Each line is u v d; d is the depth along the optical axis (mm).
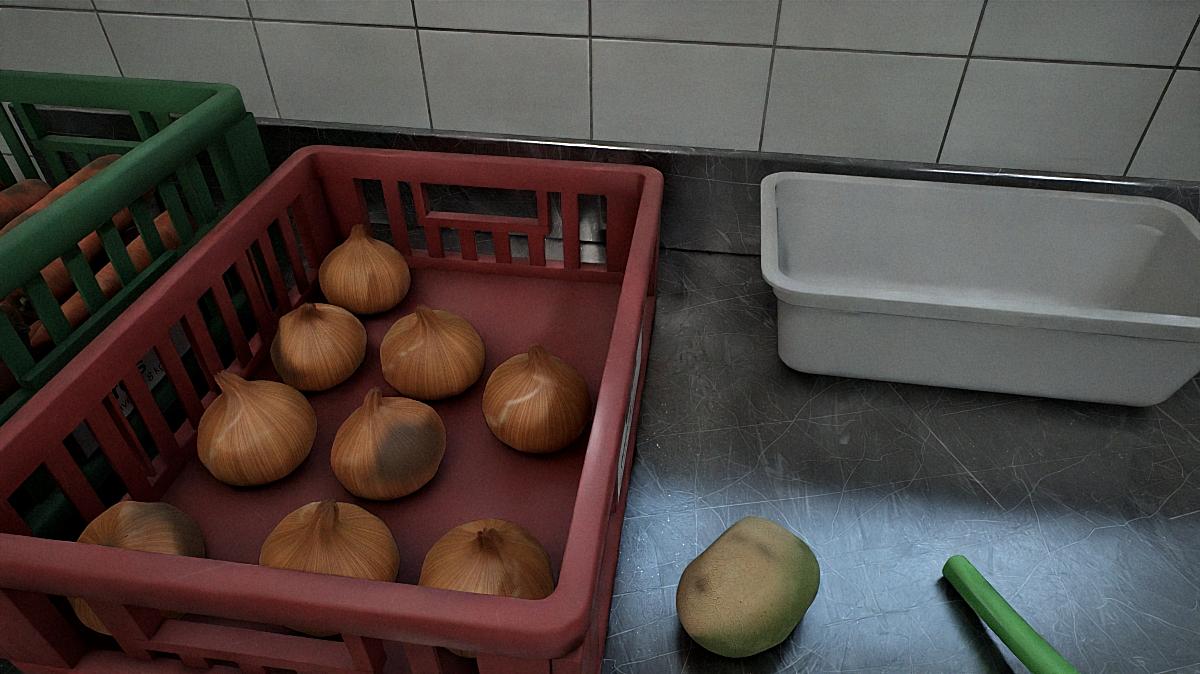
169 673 365
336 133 693
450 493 468
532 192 700
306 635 394
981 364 527
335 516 375
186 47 690
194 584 297
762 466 504
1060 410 547
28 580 310
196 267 478
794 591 389
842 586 433
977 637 409
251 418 446
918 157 649
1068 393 535
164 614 364
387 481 442
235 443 440
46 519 437
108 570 301
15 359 418
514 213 717
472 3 626
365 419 442
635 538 458
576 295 633
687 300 651
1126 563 446
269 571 301
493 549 365
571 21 623
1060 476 498
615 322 429
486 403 479
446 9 632
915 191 605
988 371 531
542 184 595
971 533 462
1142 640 408
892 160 640
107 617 346
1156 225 586
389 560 393
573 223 614
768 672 393
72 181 570
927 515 473
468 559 365
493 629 284
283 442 452
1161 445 520
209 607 303
